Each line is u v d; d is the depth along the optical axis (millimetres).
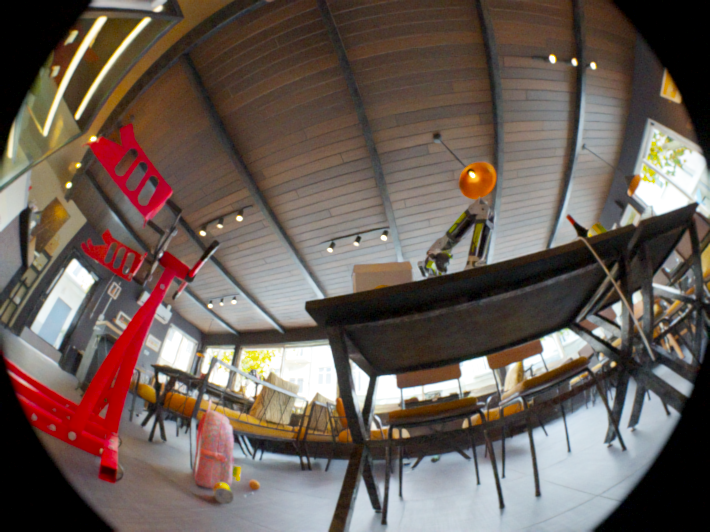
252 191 2420
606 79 1084
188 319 4969
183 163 2171
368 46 1470
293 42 1414
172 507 267
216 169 2287
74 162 1700
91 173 1924
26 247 648
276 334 4941
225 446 752
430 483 944
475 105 1793
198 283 3827
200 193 2494
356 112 1939
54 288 1747
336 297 631
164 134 1865
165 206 2462
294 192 2570
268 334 4999
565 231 2889
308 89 1761
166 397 1218
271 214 2700
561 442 806
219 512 360
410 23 1282
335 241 3091
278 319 4639
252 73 1588
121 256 3298
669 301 739
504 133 1959
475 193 1525
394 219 2727
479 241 803
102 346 1544
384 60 1564
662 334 333
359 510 592
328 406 2148
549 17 874
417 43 1419
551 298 646
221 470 652
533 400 1522
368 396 870
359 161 2314
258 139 2089
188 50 1232
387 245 3163
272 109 1876
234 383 4343
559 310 726
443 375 1177
